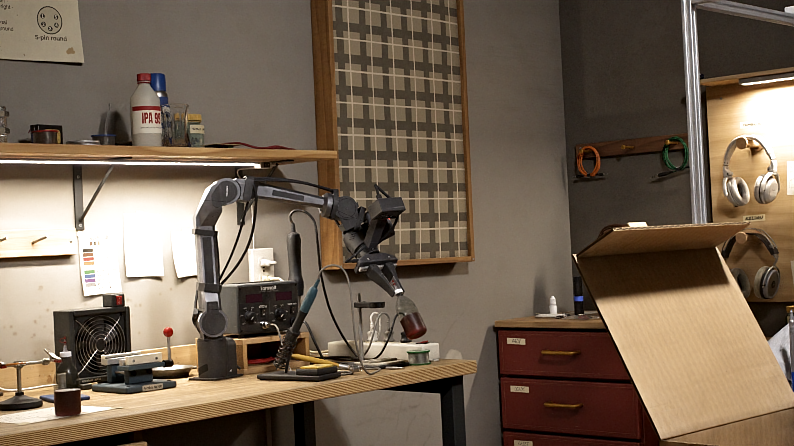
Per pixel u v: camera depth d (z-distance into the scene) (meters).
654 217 4.029
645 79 4.040
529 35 4.139
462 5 3.791
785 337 2.281
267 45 3.317
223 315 2.746
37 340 2.793
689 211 3.943
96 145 2.638
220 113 3.194
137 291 2.989
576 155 4.209
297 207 3.368
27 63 2.806
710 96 3.849
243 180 2.767
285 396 2.489
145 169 3.021
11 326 2.749
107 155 2.680
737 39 3.818
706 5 2.327
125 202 2.976
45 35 2.836
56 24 2.858
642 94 4.049
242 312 2.860
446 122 3.727
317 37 3.416
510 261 4.014
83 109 2.904
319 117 3.415
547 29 4.212
